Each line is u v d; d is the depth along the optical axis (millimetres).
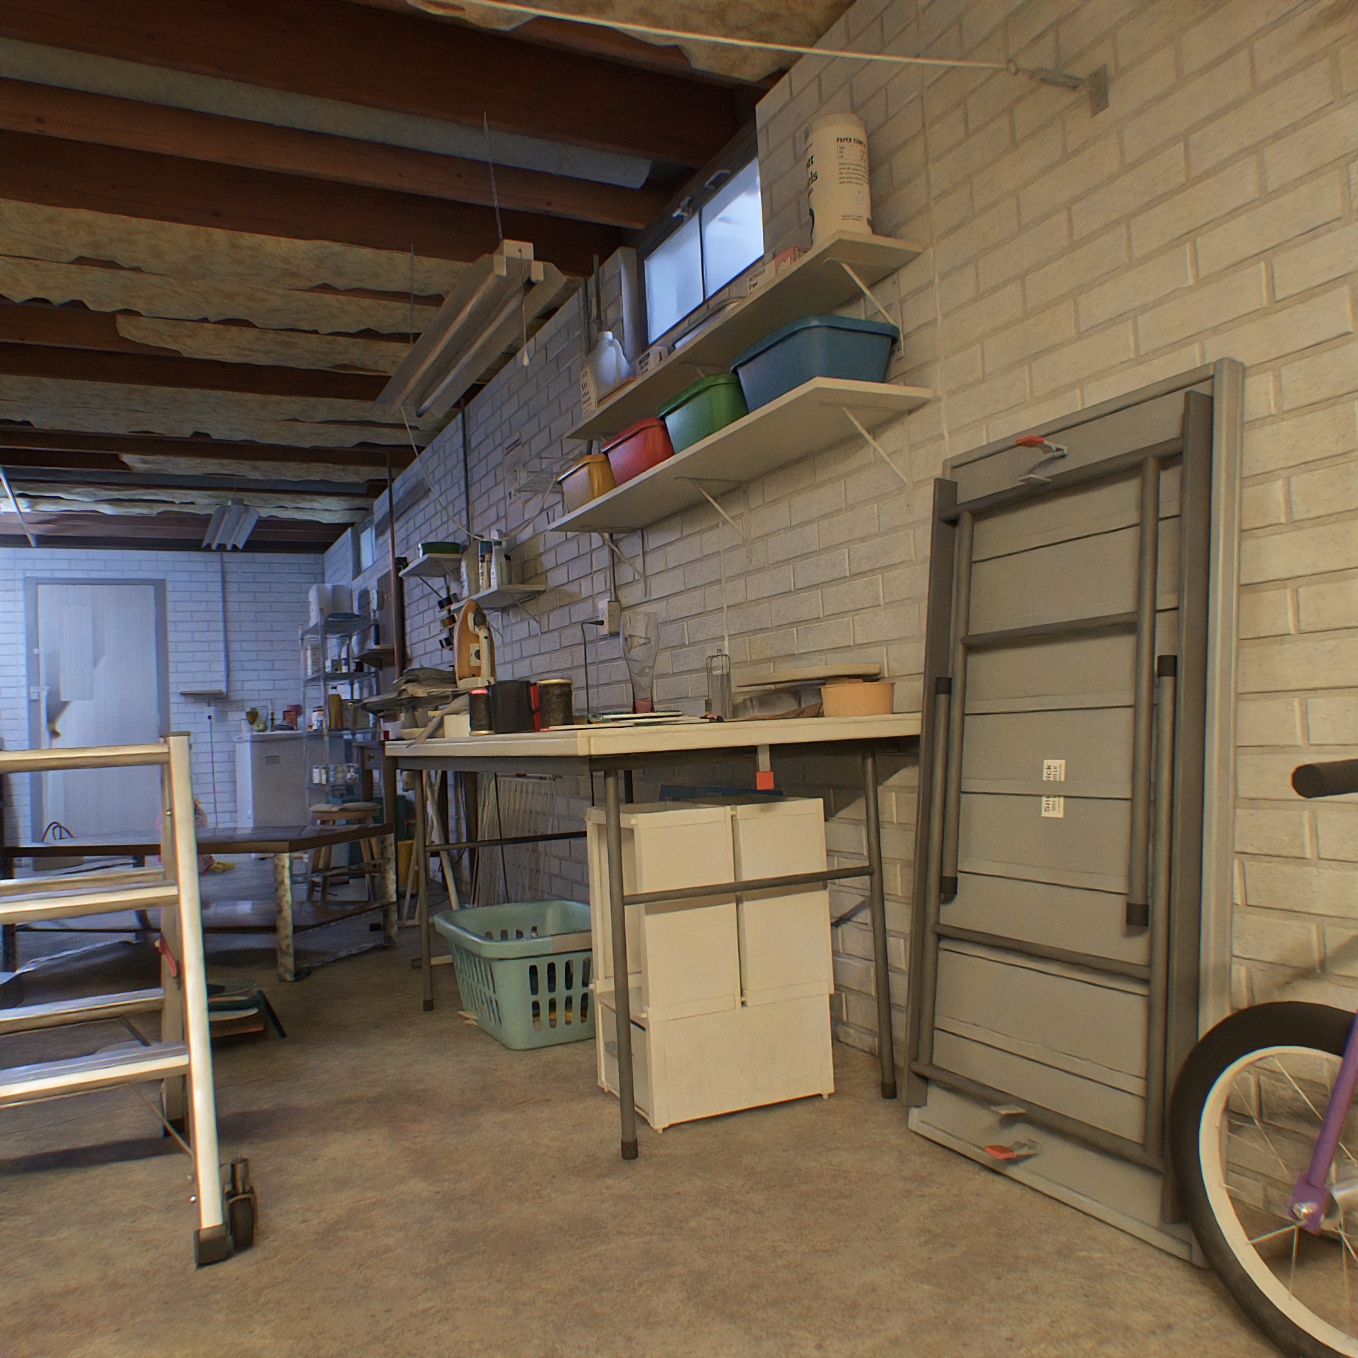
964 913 1933
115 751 1803
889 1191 1742
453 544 5163
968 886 1932
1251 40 1570
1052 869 1750
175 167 3298
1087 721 1733
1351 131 1442
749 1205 1718
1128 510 1708
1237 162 1594
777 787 2766
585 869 3949
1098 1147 1623
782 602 2718
